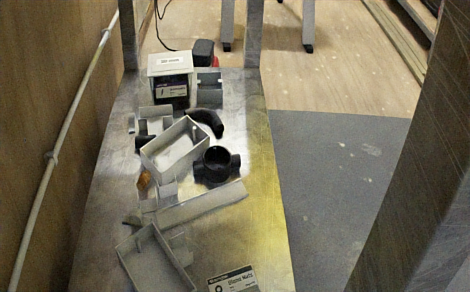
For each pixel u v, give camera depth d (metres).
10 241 0.455
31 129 0.540
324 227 0.909
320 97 1.303
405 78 1.471
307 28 1.503
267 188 0.717
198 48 1.239
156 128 0.821
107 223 0.639
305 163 1.065
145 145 0.736
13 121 0.472
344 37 1.676
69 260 0.712
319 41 1.614
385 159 1.093
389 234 0.176
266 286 0.573
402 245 0.160
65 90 0.696
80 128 0.802
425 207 0.139
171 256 0.579
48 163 0.583
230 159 0.722
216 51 1.486
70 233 0.729
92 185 0.699
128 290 0.553
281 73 1.395
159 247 0.611
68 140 0.725
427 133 0.138
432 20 1.615
